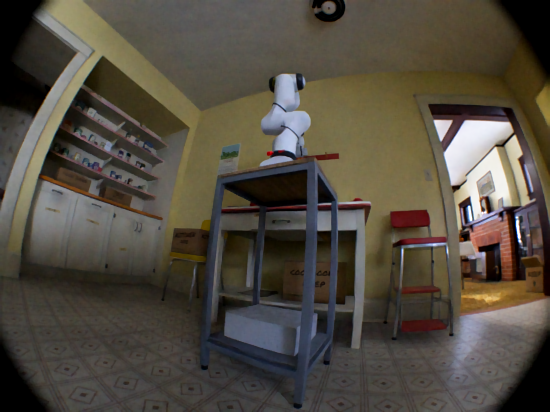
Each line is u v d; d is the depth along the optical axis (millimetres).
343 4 1220
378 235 1549
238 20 1523
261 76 2263
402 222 1380
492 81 1328
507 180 2234
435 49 1414
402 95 1772
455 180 4227
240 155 2334
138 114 2363
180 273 2203
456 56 1376
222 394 475
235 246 2023
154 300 1496
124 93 1938
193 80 2309
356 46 1688
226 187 851
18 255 764
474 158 3109
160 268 2193
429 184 1472
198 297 1941
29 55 833
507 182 2228
